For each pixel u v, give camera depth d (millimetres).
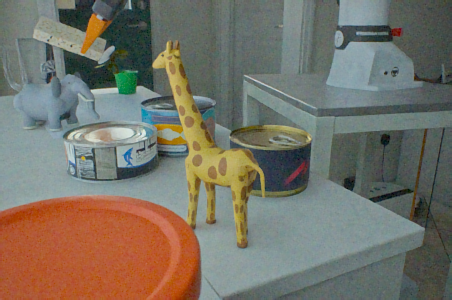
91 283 83
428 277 1538
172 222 104
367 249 302
